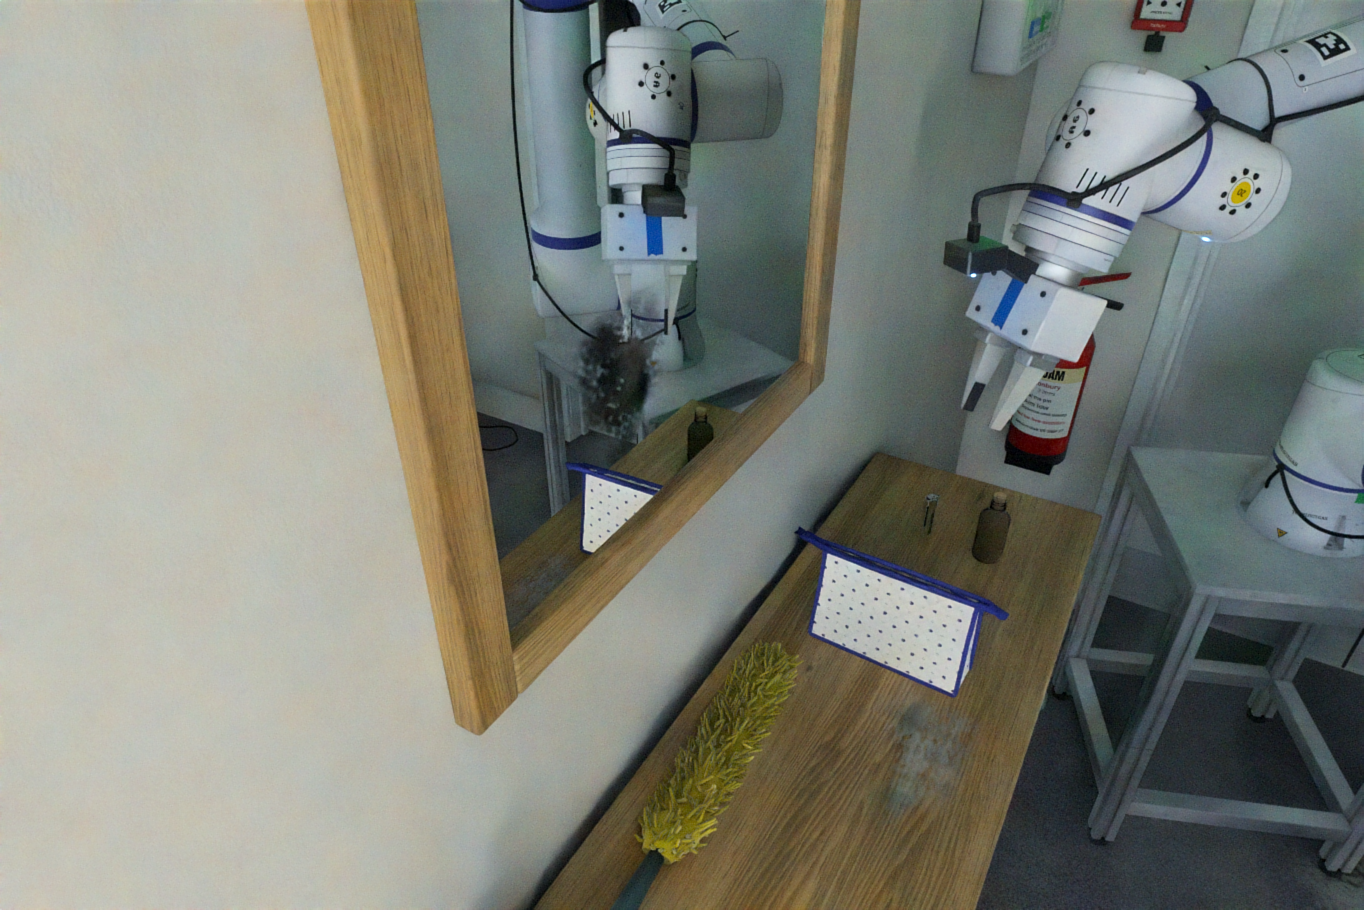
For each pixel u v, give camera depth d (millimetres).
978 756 926
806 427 1139
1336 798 1644
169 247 364
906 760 920
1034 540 1228
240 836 488
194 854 464
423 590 566
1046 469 1977
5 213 310
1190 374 1951
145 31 333
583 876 816
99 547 373
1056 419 1929
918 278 1417
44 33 305
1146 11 1582
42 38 305
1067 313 829
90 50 319
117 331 355
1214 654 2140
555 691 755
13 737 364
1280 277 1777
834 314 1110
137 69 334
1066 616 1101
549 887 809
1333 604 1334
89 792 401
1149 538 2179
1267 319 1824
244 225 389
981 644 1061
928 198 1336
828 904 793
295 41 386
